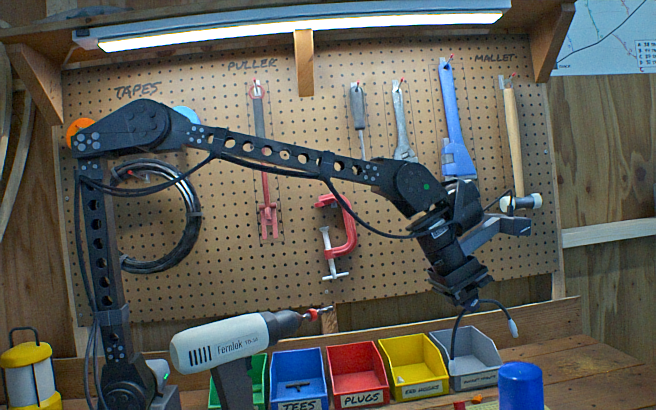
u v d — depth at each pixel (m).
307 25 0.828
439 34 1.095
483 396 0.785
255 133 0.935
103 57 0.933
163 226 0.950
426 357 0.958
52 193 1.020
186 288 0.955
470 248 0.647
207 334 0.573
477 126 1.005
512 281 1.114
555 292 1.031
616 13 1.136
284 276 0.972
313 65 0.913
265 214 0.948
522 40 1.015
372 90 0.985
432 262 0.655
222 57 0.959
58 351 1.022
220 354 0.572
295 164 0.600
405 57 0.991
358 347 0.966
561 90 1.123
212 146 0.573
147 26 0.776
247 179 0.965
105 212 0.550
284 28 0.831
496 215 0.663
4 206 0.943
